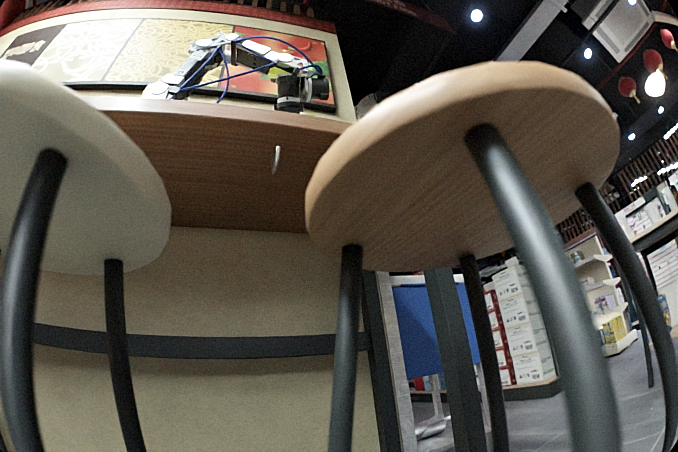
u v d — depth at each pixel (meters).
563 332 0.091
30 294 0.093
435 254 0.352
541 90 0.138
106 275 0.259
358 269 0.286
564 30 2.116
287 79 0.704
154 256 0.273
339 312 0.272
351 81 3.041
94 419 0.493
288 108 0.728
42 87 0.106
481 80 0.144
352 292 0.275
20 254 0.094
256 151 0.569
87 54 0.926
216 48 0.714
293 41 1.370
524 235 0.118
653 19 1.376
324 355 0.766
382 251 0.322
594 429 0.066
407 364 1.034
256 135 0.531
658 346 0.155
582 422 0.070
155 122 0.461
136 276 0.692
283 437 0.633
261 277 0.811
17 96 0.092
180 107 0.464
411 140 0.170
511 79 0.139
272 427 0.638
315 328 0.793
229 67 1.128
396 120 0.161
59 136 0.123
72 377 0.516
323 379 0.734
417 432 1.159
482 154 0.151
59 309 0.573
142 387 0.578
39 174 0.117
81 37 0.960
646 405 0.696
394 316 0.883
